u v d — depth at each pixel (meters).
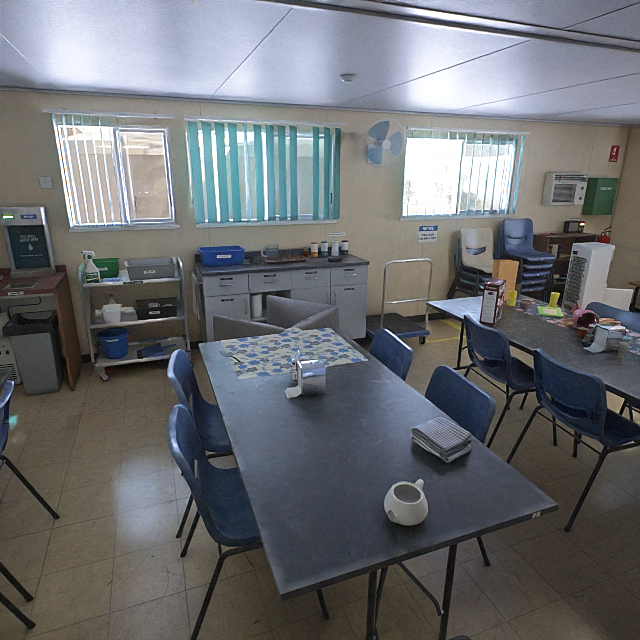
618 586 1.965
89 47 2.328
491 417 1.841
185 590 1.933
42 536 2.215
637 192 5.768
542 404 2.562
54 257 3.885
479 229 5.237
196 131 3.934
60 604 1.867
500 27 1.952
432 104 4.165
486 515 1.347
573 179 5.554
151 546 2.160
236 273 3.936
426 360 4.333
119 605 1.865
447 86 3.305
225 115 4.037
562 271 6.051
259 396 2.056
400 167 4.791
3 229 3.581
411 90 3.472
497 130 4.951
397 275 5.172
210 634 1.750
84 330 4.144
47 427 3.159
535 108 4.373
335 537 1.262
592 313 2.914
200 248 4.253
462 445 1.612
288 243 4.596
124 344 3.940
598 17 1.829
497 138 5.112
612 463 2.802
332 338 2.782
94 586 1.949
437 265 5.329
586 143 5.589
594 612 1.847
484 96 3.720
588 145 5.609
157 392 3.670
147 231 4.088
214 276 3.897
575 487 2.585
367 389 2.129
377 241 4.952
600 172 5.808
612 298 5.269
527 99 3.852
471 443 1.707
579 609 1.860
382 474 1.528
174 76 3.019
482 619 1.815
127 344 3.999
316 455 1.629
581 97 3.736
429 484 1.480
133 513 2.368
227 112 4.036
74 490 2.536
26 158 3.610
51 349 3.549
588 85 3.233
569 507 2.429
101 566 2.048
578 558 2.107
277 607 1.860
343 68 2.758
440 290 5.451
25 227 3.644
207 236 4.290
